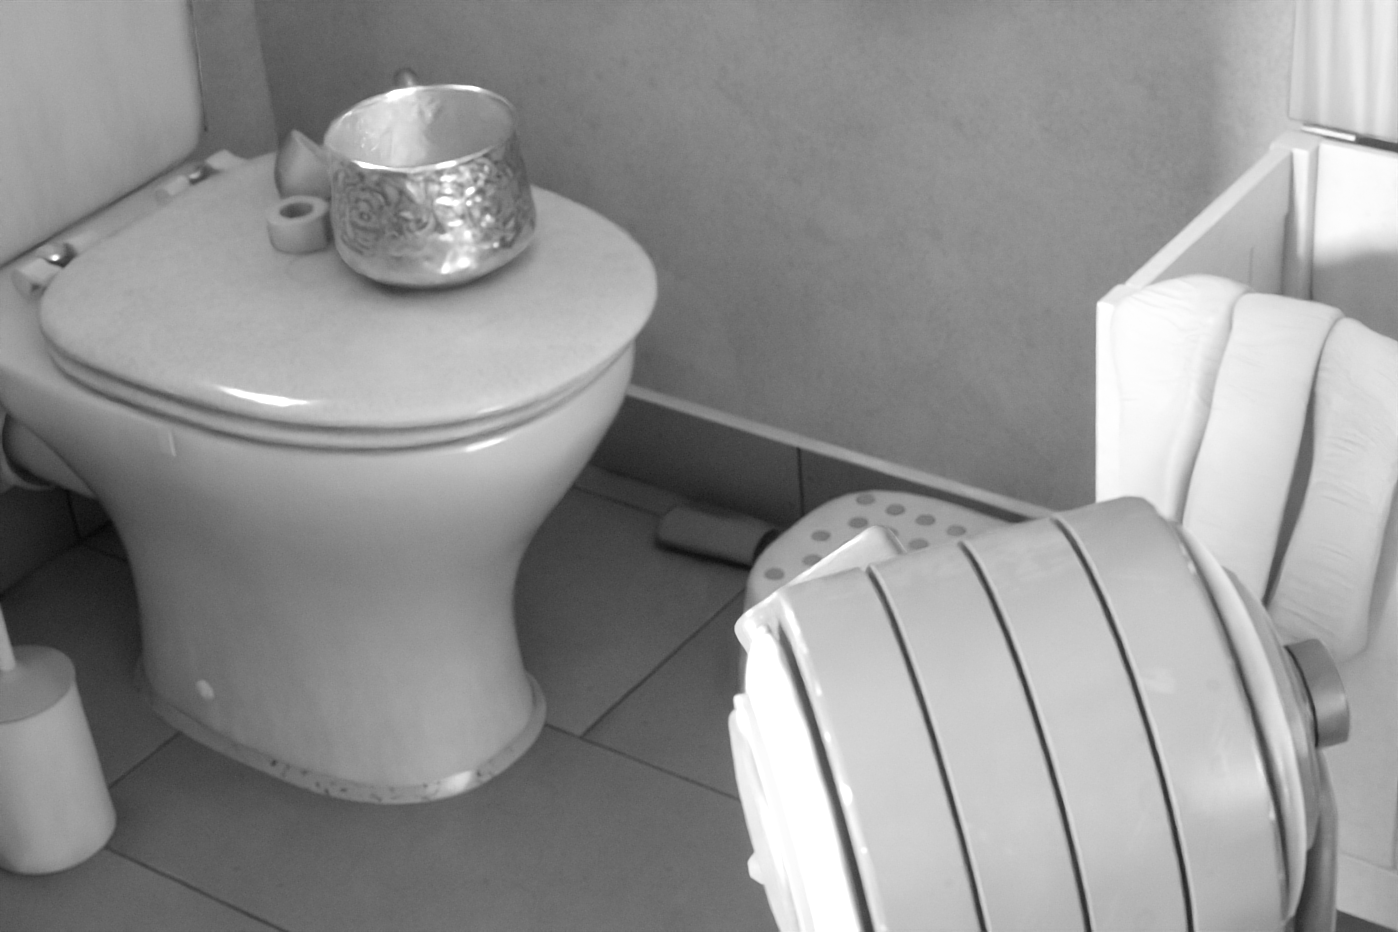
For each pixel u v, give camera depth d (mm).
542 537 2471
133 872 2117
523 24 2344
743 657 2199
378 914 2052
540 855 2095
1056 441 2221
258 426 1878
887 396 2308
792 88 2200
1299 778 357
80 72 2149
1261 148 1965
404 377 1860
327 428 1863
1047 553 360
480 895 2061
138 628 2399
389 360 1879
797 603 363
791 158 2238
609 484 2538
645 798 2143
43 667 2085
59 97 2138
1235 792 343
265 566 2034
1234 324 1640
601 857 2087
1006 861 342
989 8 2046
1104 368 1730
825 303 2297
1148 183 2039
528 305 1930
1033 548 362
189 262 2026
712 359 2412
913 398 2291
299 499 1914
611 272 1967
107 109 2185
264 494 1924
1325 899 384
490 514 1937
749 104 2236
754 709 366
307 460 1884
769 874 361
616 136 2345
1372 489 1626
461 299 1943
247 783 2200
